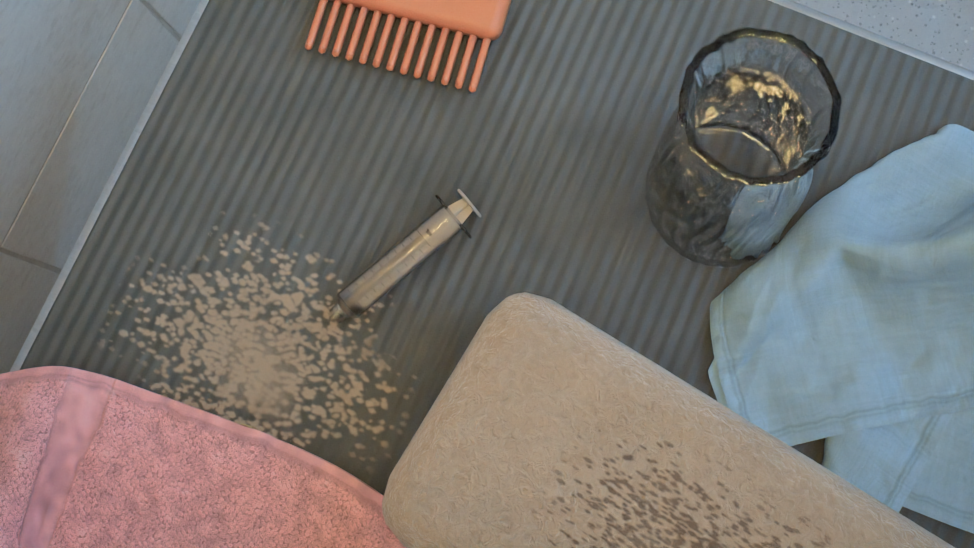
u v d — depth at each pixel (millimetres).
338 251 819
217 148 840
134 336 811
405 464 686
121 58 1104
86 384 795
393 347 802
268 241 823
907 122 824
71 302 818
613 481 671
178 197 832
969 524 760
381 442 788
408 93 844
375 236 820
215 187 833
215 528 773
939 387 772
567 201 821
